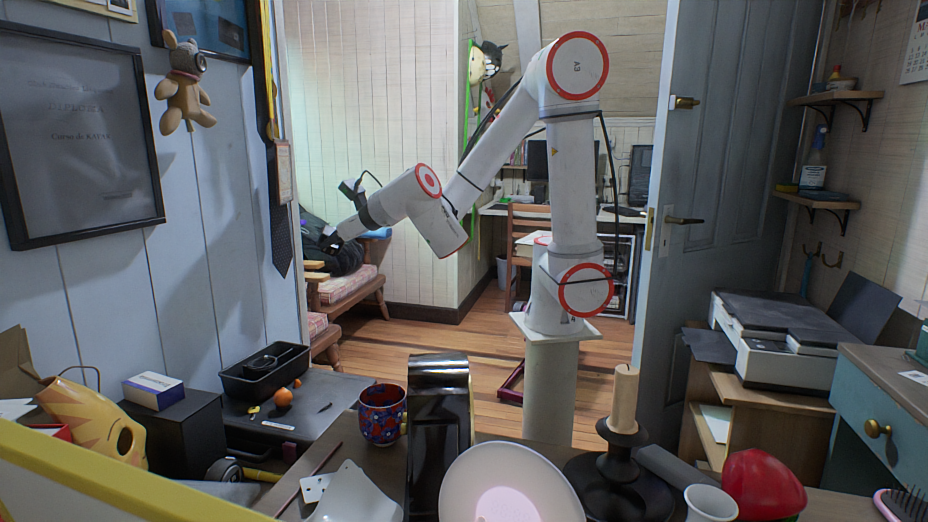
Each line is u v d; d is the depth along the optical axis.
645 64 3.149
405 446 0.749
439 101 2.826
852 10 1.465
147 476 0.218
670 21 1.379
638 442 0.583
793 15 1.643
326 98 3.014
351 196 0.982
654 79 3.245
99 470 0.223
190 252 0.997
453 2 2.671
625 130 3.629
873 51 1.390
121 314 0.857
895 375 0.864
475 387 2.354
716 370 1.252
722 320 1.366
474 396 2.271
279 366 1.155
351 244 2.856
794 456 1.119
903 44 1.253
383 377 2.445
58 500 0.245
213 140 1.035
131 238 0.866
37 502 0.259
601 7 2.844
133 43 0.843
